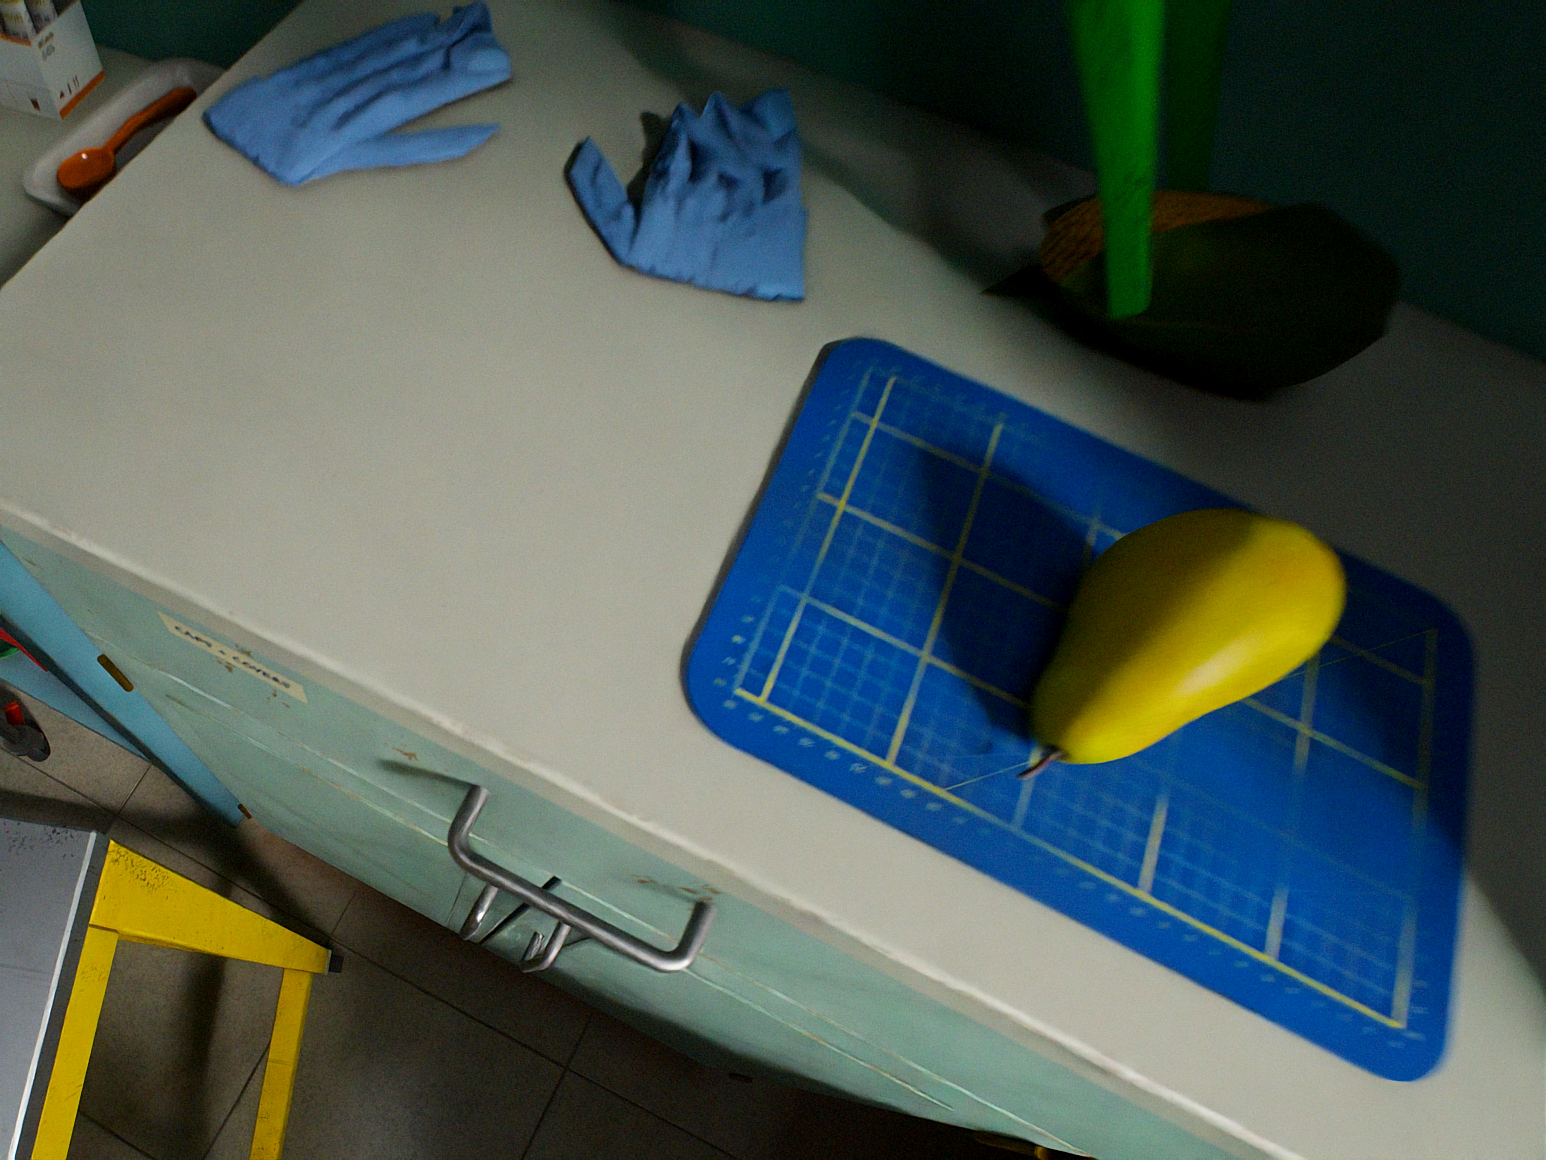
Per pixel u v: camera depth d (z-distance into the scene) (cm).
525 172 32.6
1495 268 29.0
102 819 110.9
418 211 31.7
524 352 29.2
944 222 32.0
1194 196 25.1
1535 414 29.3
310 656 25.2
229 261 30.7
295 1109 99.1
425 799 40.5
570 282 30.4
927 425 28.0
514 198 32.0
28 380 28.8
